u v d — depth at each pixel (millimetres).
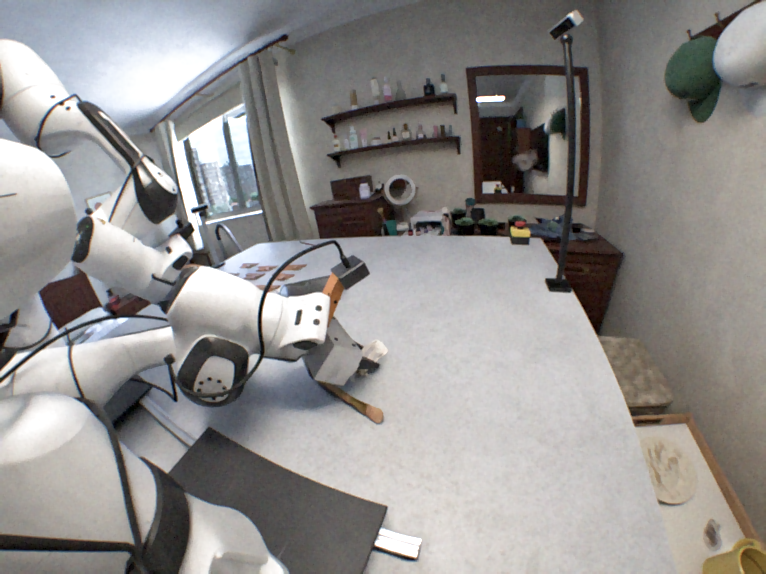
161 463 269
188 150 2234
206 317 249
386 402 374
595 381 332
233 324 268
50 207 74
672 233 643
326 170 1821
